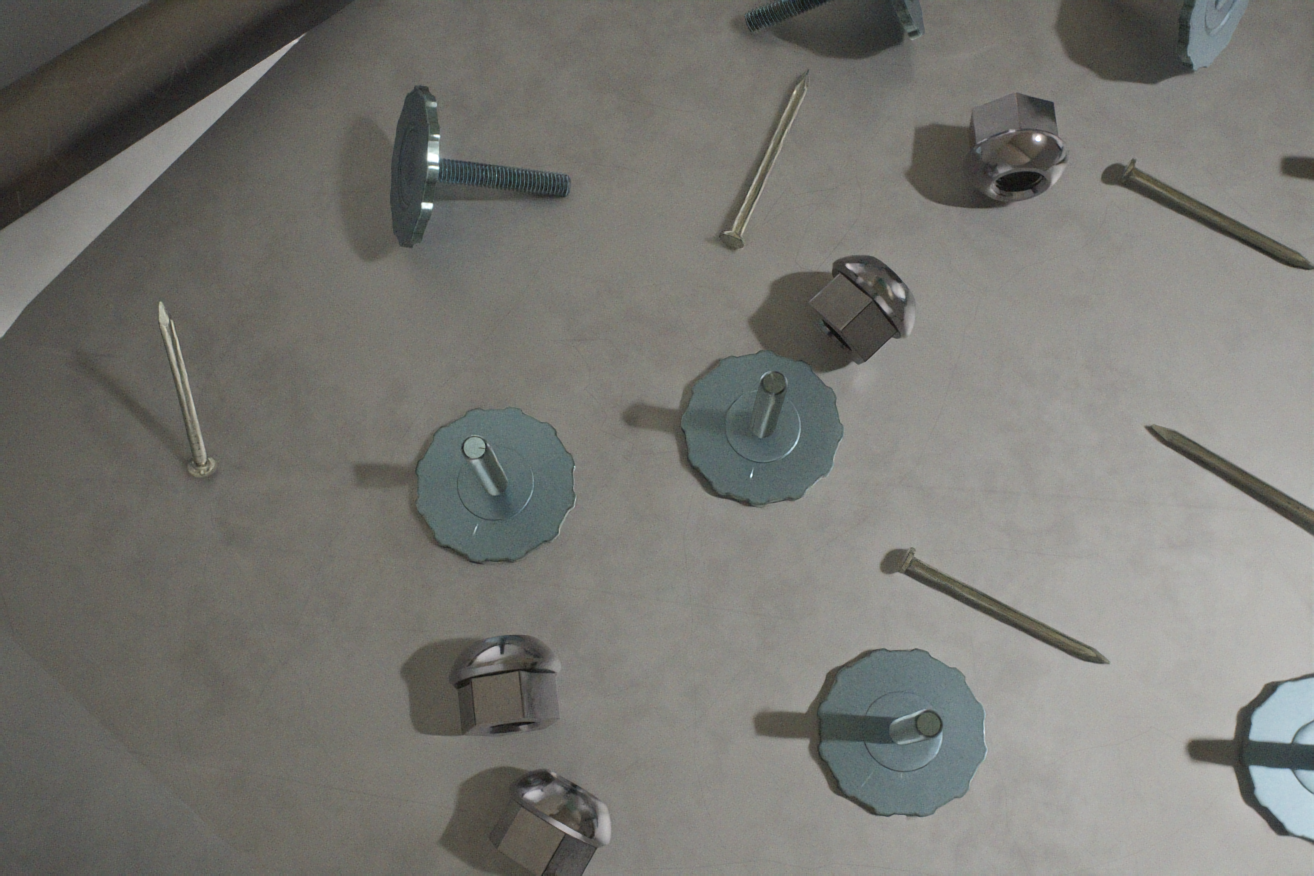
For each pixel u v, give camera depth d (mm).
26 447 341
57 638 330
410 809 320
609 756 322
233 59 349
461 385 343
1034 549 331
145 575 333
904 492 335
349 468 339
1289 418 338
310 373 344
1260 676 324
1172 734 321
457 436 337
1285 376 340
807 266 349
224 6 343
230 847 318
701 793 319
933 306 346
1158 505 333
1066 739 321
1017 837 316
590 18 366
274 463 339
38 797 309
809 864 315
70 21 337
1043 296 346
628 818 318
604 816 303
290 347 346
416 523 335
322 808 320
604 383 343
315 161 358
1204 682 323
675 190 354
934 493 335
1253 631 326
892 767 317
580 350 345
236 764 323
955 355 343
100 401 344
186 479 339
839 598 329
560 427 340
